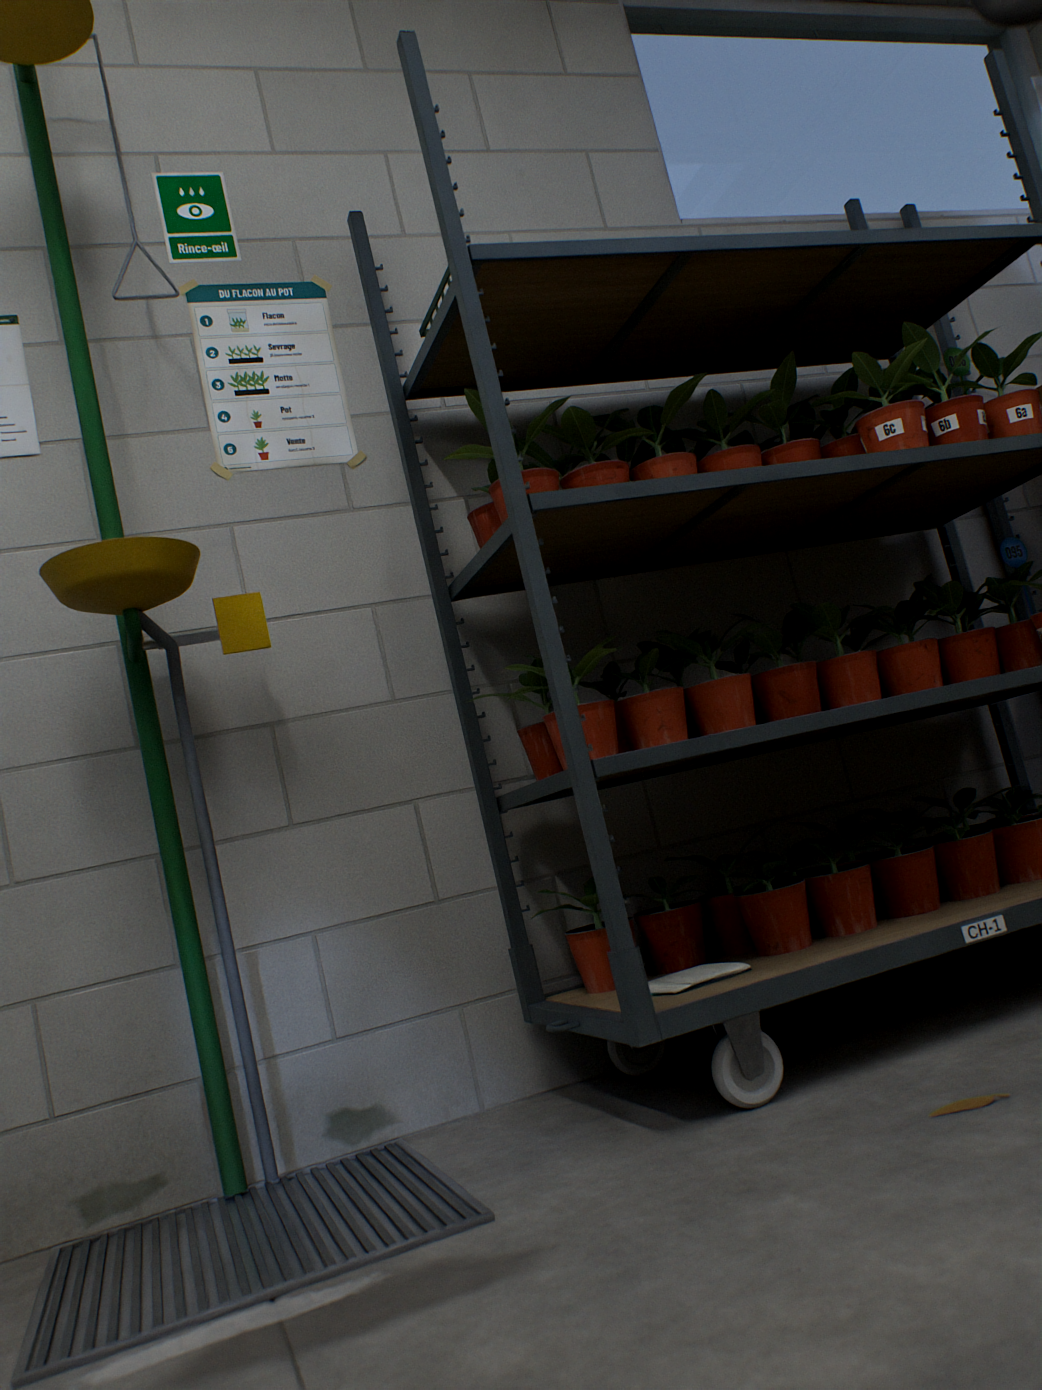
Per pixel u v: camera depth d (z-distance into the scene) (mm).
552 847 2392
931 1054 1898
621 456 2401
